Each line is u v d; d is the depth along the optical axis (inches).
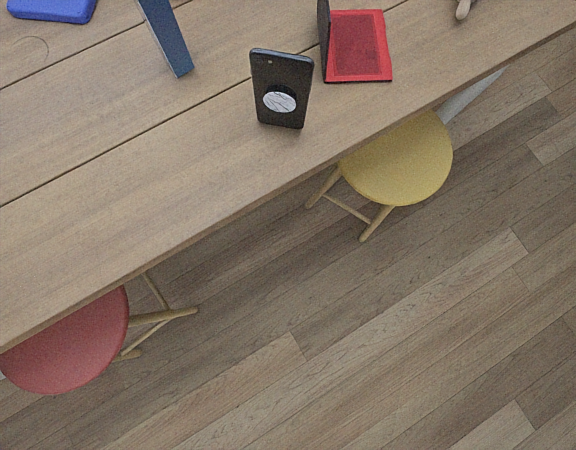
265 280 43.24
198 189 15.54
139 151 15.87
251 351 41.29
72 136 15.95
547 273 44.46
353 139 16.32
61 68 16.75
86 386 39.83
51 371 23.42
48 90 16.46
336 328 42.17
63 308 14.21
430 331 42.39
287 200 45.70
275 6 17.94
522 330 42.76
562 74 51.48
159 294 35.43
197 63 17.02
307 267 43.76
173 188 15.52
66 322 24.18
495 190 46.91
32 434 38.50
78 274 14.53
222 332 41.68
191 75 16.85
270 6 17.93
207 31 17.46
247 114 16.45
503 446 39.67
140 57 17.01
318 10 16.50
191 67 16.75
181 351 41.03
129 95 16.51
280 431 39.37
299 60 11.05
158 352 40.92
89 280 14.49
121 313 24.54
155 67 16.90
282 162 15.95
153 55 17.06
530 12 18.36
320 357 41.37
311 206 44.41
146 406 39.55
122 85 16.63
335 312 42.60
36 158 15.65
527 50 18.38
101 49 17.05
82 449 38.33
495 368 41.63
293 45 17.41
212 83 16.78
